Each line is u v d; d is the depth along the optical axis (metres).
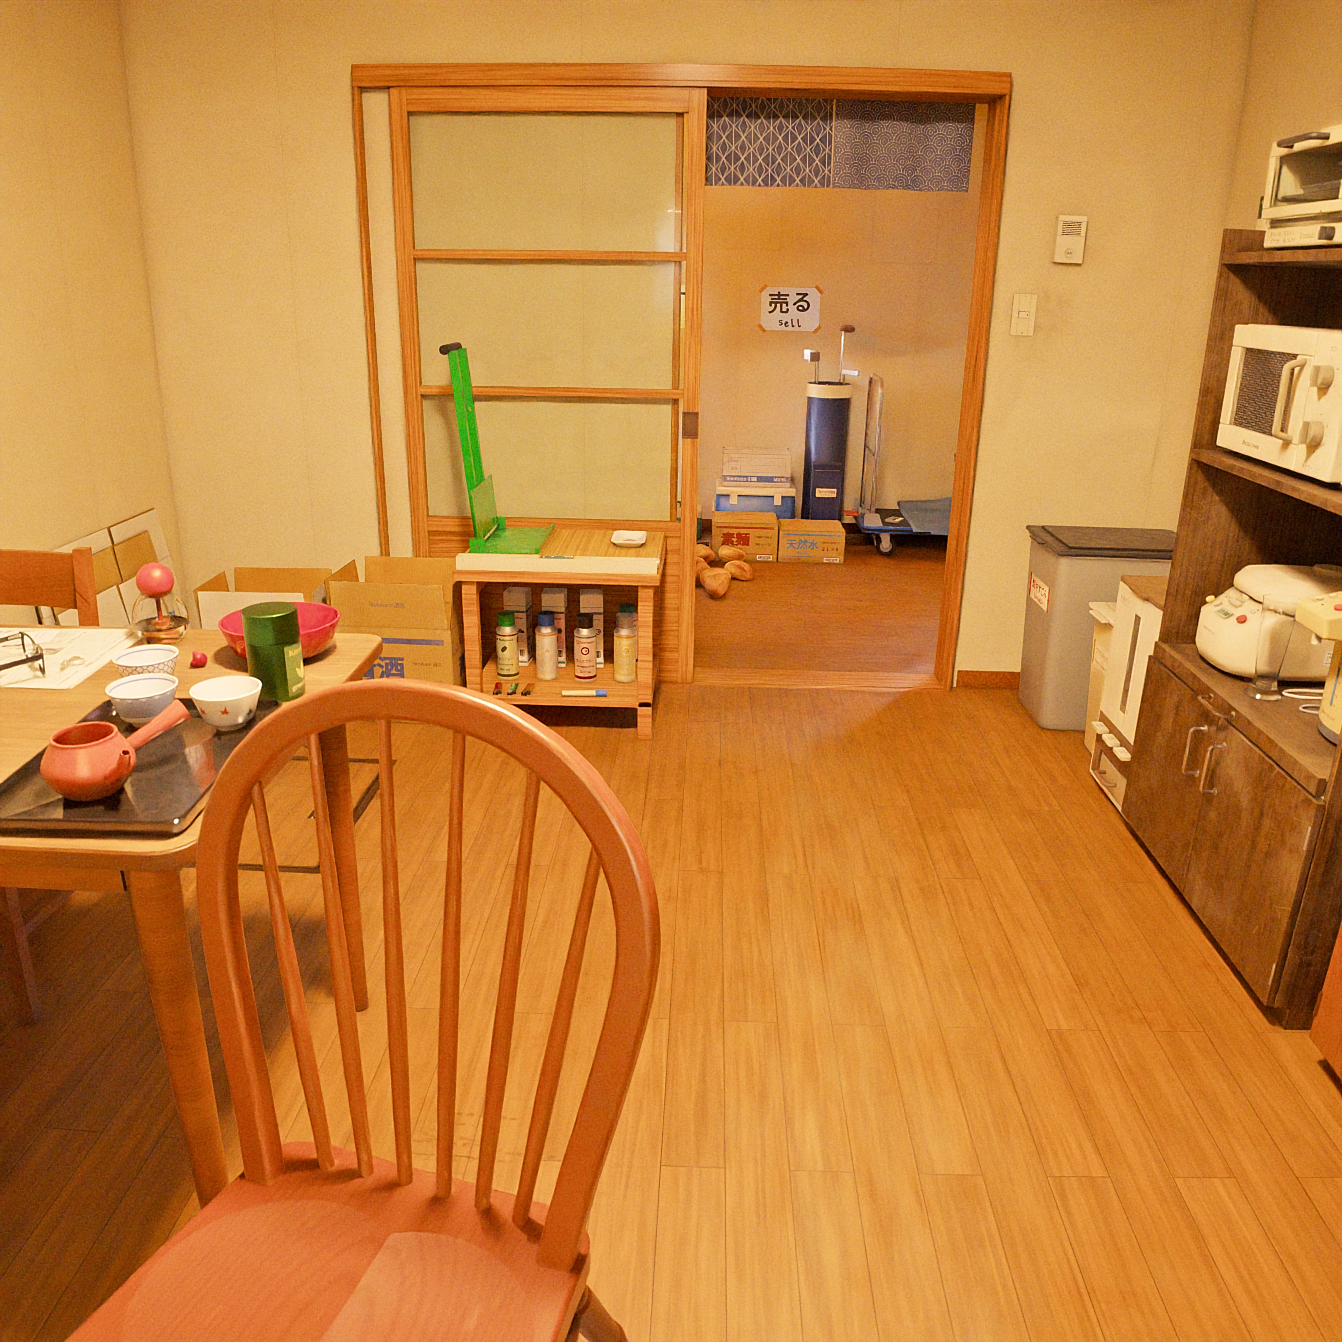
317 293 3.339
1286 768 1.933
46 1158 1.633
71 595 2.087
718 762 3.093
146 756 1.348
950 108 3.257
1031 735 3.314
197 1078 1.315
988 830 2.729
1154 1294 1.443
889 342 5.597
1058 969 2.169
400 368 3.410
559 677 3.373
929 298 5.515
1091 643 3.243
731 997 2.074
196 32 3.090
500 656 3.316
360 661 1.716
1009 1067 1.890
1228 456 2.294
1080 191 3.160
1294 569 2.345
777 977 2.136
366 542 3.609
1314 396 1.942
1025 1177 1.649
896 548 5.640
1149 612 2.650
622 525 3.515
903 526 5.393
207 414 3.480
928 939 2.268
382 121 3.163
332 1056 1.887
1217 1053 1.923
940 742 3.253
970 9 3.005
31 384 2.769
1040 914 2.362
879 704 3.540
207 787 1.233
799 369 5.661
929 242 5.422
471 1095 1.805
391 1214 1.044
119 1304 0.924
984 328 3.254
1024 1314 1.417
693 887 2.452
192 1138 1.340
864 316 5.558
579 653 3.302
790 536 5.265
